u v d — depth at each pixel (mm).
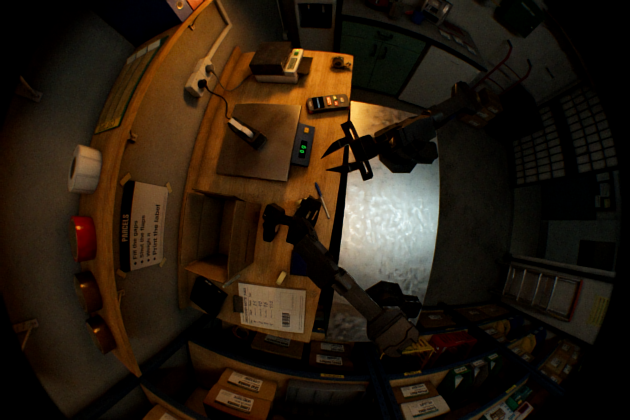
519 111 783
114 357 227
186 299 697
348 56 688
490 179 1416
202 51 485
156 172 490
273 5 791
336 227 1543
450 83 973
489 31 421
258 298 683
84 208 198
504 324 814
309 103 663
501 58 583
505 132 1181
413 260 711
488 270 1388
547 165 701
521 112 758
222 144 717
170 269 614
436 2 451
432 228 708
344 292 366
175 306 633
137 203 421
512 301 1024
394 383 559
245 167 648
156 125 432
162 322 529
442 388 489
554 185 948
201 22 382
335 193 677
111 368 190
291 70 610
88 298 151
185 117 561
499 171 1401
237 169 650
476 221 1428
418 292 704
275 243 688
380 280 721
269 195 694
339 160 679
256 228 678
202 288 653
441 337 866
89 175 165
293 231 430
